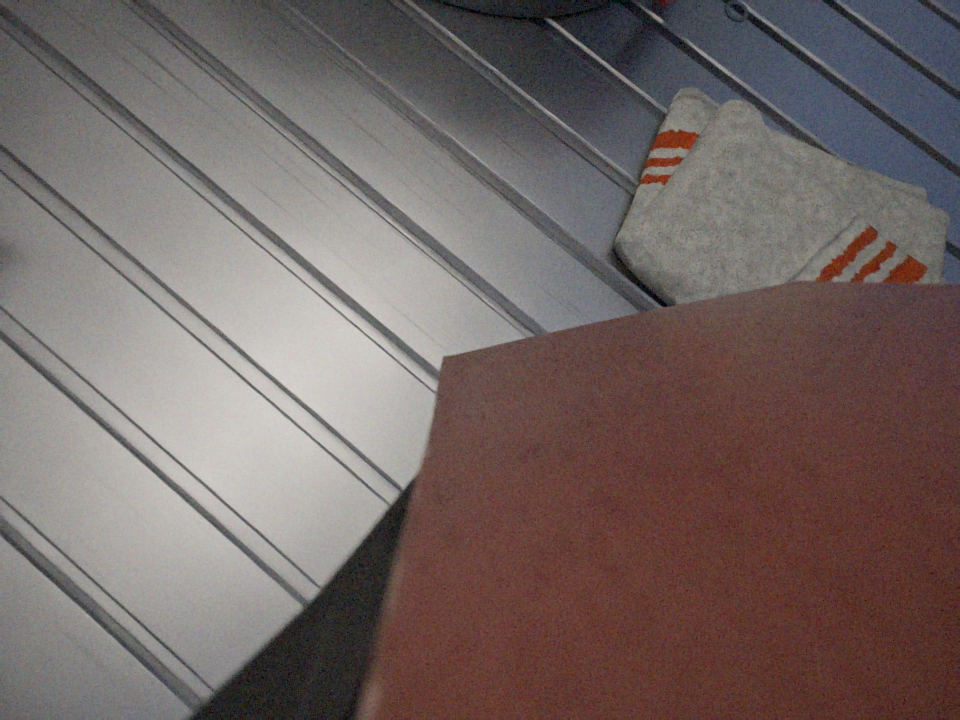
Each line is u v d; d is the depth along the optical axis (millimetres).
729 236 323
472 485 73
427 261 337
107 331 301
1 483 275
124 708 259
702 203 324
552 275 347
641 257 330
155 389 296
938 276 346
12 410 284
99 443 286
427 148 358
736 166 331
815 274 329
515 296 340
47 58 350
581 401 100
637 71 398
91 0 352
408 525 65
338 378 311
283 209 333
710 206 324
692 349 118
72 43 342
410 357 333
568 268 350
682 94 382
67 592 268
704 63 416
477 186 356
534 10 389
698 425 75
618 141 380
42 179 318
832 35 433
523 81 382
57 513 275
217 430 295
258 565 282
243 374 317
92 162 324
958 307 103
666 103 394
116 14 352
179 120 339
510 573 51
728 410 78
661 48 407
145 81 342
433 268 337
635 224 330
